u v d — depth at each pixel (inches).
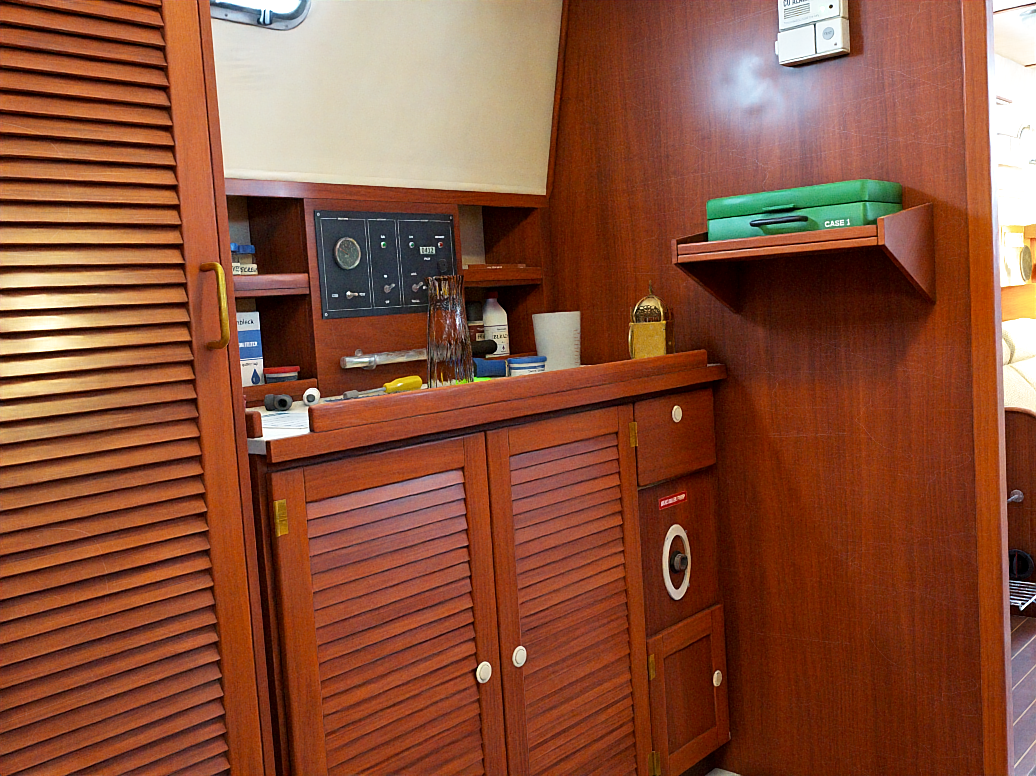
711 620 83.56
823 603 80.24
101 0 43.73
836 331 77.29
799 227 71.06
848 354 76.85
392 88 78.30
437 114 82.22
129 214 44.53
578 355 93.82
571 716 70.40
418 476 59.51
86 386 43.03
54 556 42.15
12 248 41.03
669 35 84.20
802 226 70.91
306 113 72.99
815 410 79.05
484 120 86.25
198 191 46.71
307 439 52.81
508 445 65.29
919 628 75.38
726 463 84.72
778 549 82.35
